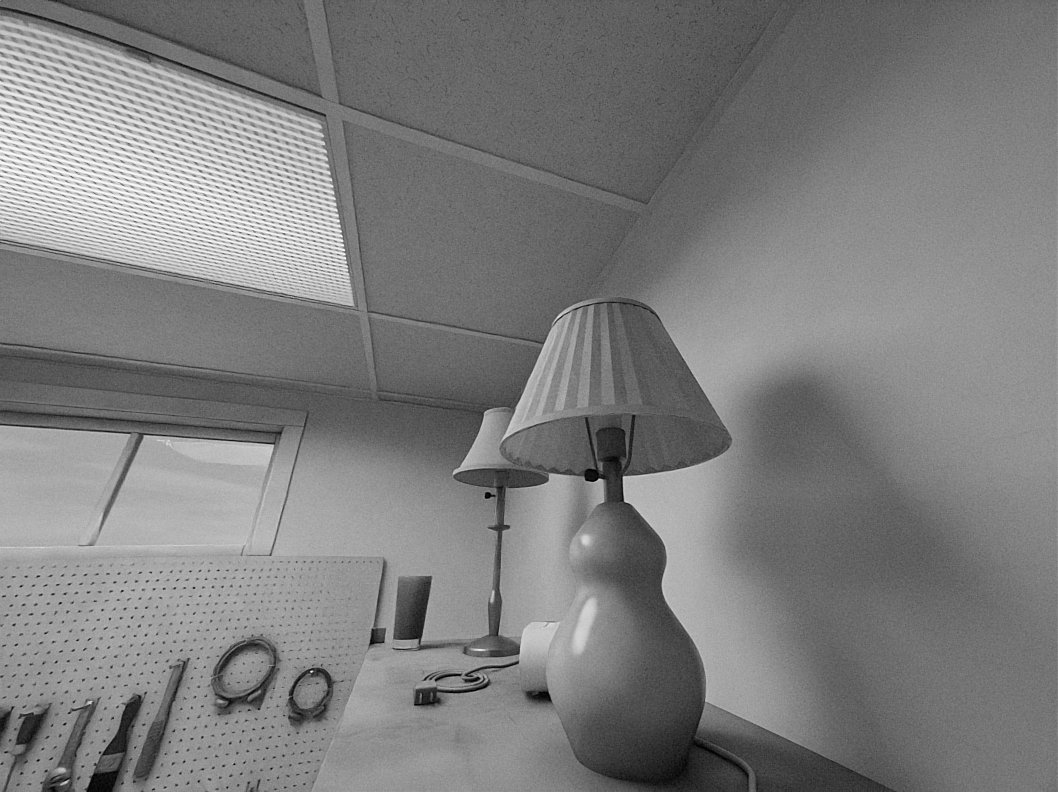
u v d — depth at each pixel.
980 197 0.341
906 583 0.351
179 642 1.333
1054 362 0.291
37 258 1.023
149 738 1.233
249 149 0.742
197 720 1.287
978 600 0.311
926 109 0.389
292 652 1.409
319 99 0.660
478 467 0.858
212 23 0.585
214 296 1.145
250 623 1.401
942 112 0.376
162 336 1.345
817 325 0.458
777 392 0.498
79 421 1.563
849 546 0.397
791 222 0.512
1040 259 0.304
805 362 0.467
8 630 1.238
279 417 1.674
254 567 1.457
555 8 0.557
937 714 0.326
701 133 0.703
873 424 0.390
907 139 0.399
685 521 0.632
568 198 0.834
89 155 0.767
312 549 1.561
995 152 0.337
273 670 1.365
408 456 1.803
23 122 0.717
